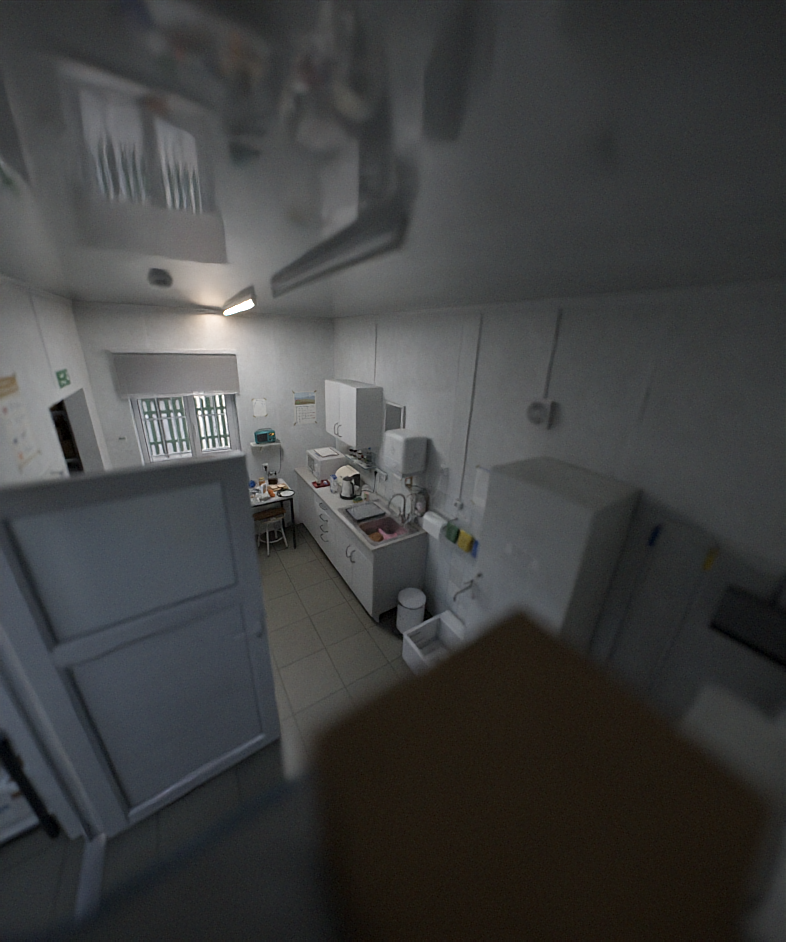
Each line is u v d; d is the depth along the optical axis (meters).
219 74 0.339
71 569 1.207
